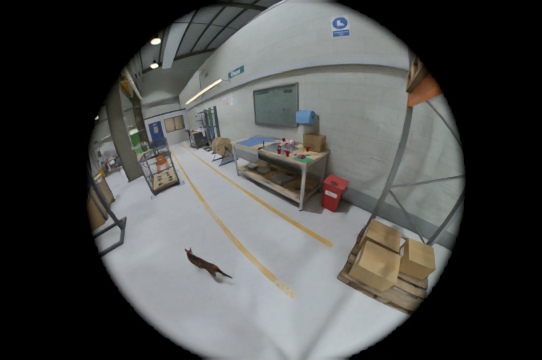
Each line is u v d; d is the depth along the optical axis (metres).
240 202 2.392
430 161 1.016
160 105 7.640
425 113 0.861
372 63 1.018
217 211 2.181
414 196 1.323
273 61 2.021
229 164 3.962
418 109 0.914
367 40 0.886
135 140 6.810
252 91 2.764
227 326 0.753
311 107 2.021
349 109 1.611
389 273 0.768
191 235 1.702
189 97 6.275
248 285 1.159
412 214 1.398
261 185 2.875
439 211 1.021
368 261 0.930
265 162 3.390
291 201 2.382
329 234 1.709
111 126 2.237
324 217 2.000
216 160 4.340
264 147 2.327
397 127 1.229
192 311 0.814
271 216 2.077
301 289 1.108
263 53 2.050
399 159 1.049
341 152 2.001
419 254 0.798
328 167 2.292
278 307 0.954
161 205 2.269
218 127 4.691
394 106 1.141
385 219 1.792
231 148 4.083
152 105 7.115
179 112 7.460
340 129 1.851
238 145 2.635
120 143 2.739
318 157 1.856
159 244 1.470
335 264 1.314
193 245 1.555
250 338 0.672
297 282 1.180
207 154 5.029
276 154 1.980
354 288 1.006
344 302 0.910
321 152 2.041
